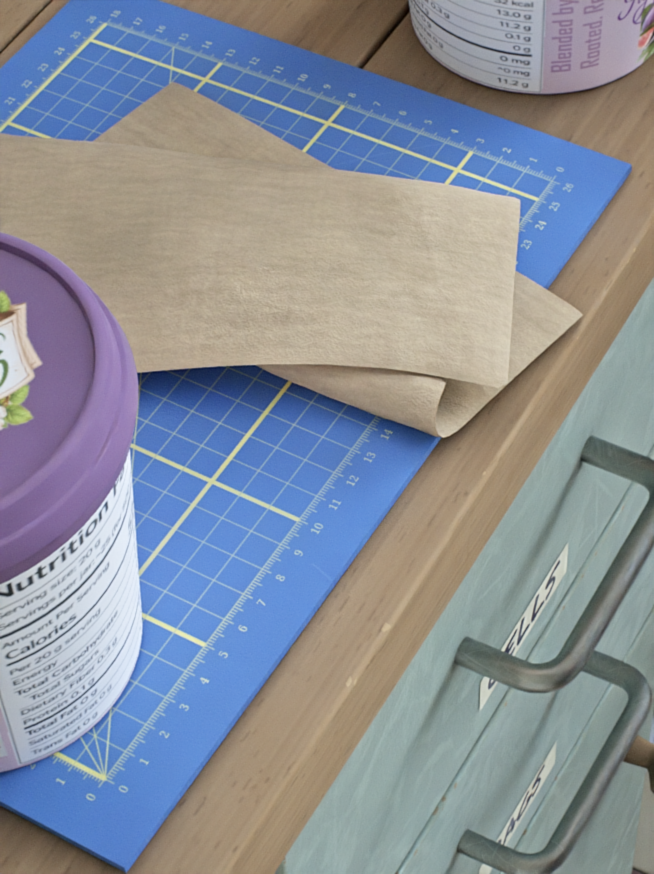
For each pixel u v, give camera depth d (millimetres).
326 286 659
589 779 822
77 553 523
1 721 557
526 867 799
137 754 581
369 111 739
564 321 671
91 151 705
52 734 573
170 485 640
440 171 718
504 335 653
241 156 726
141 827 567
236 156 726
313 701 593
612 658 857
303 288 659
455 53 745
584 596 844
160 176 692
